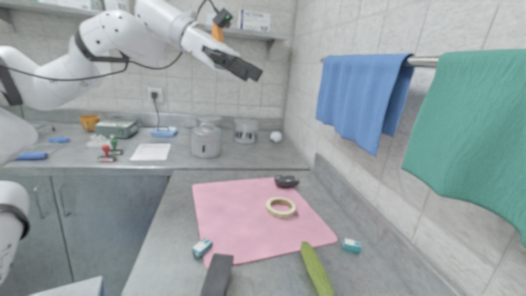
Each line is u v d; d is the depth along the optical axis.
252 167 1.093
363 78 0.616
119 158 1.053
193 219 0.706
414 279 0.529
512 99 0.301
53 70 0.516
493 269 0.403
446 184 0.370
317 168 1.063
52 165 0.939
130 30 0.471
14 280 1.094
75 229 1.064
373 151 0.562
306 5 1.316
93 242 1.101
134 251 1.156
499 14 0.404
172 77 1.491
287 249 0.620
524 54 0.295
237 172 1.030
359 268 0.586
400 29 0.618
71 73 0.517
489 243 0.408
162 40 0.562
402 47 0.610
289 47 1.556
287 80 1.627
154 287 0.490
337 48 0.951
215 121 1.386
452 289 0.447
